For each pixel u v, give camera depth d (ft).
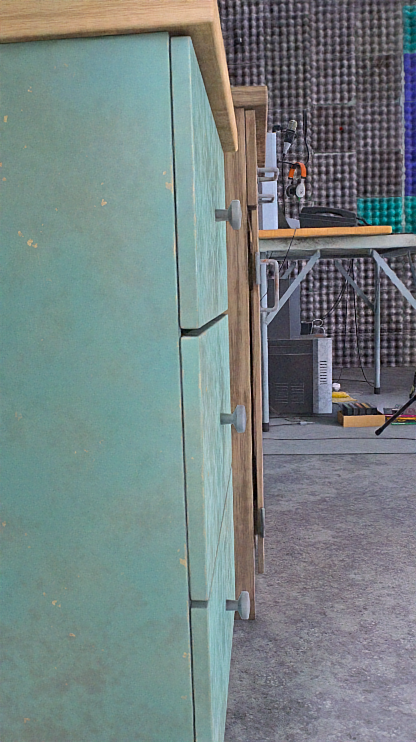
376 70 13.336
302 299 14.098
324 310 14.144
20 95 1.599
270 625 3.489
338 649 3.229
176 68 1.567
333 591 3.858
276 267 4.146
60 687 1.813
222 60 1.805
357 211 13.838
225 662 2.414
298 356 9.065
